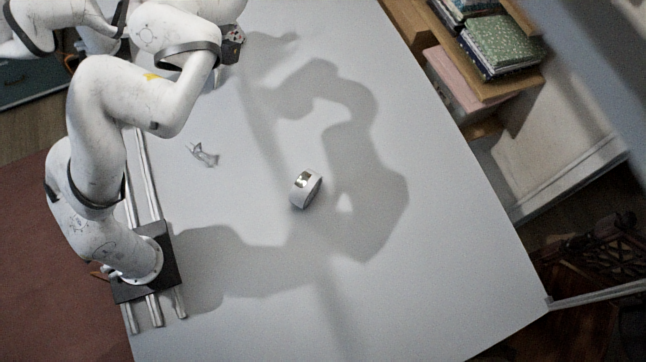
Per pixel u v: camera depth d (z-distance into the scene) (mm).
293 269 967
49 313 1564
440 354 914
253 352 877
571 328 1342
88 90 473
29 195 1774
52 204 636
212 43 539
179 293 894
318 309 933
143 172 1006
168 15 515
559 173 1345
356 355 897
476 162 1148
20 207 1743
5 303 1550
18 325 1521
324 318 926
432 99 1226
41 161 1855
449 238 1041
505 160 1666
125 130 1074
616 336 1787
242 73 1192
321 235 1010
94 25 780
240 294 929
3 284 1582
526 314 973
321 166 1089
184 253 953
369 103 1192
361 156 1114
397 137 1153
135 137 1046
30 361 1467
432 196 1087
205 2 631
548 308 985
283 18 1306
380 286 971
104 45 1107
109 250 661
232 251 969
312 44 1268
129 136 1067
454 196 1094
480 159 1844
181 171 1041
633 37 119
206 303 911
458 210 1077
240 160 1072
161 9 513
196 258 952
